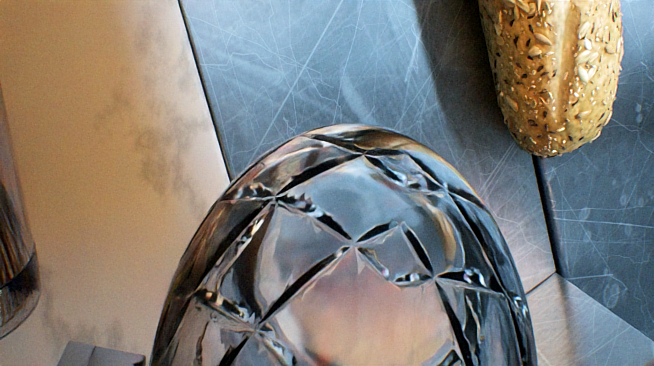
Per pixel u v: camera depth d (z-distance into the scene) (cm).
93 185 60.3
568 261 72.2
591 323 68.0
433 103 66.9
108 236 61.1
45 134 59.0
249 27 62.0
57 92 58.8
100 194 60.5
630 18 70.9
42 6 57.8
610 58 64.3
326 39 63.7
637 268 74.3
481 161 68.7
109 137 60.2
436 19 66.0
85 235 60.6
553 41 63.3
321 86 64.1
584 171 71.5
